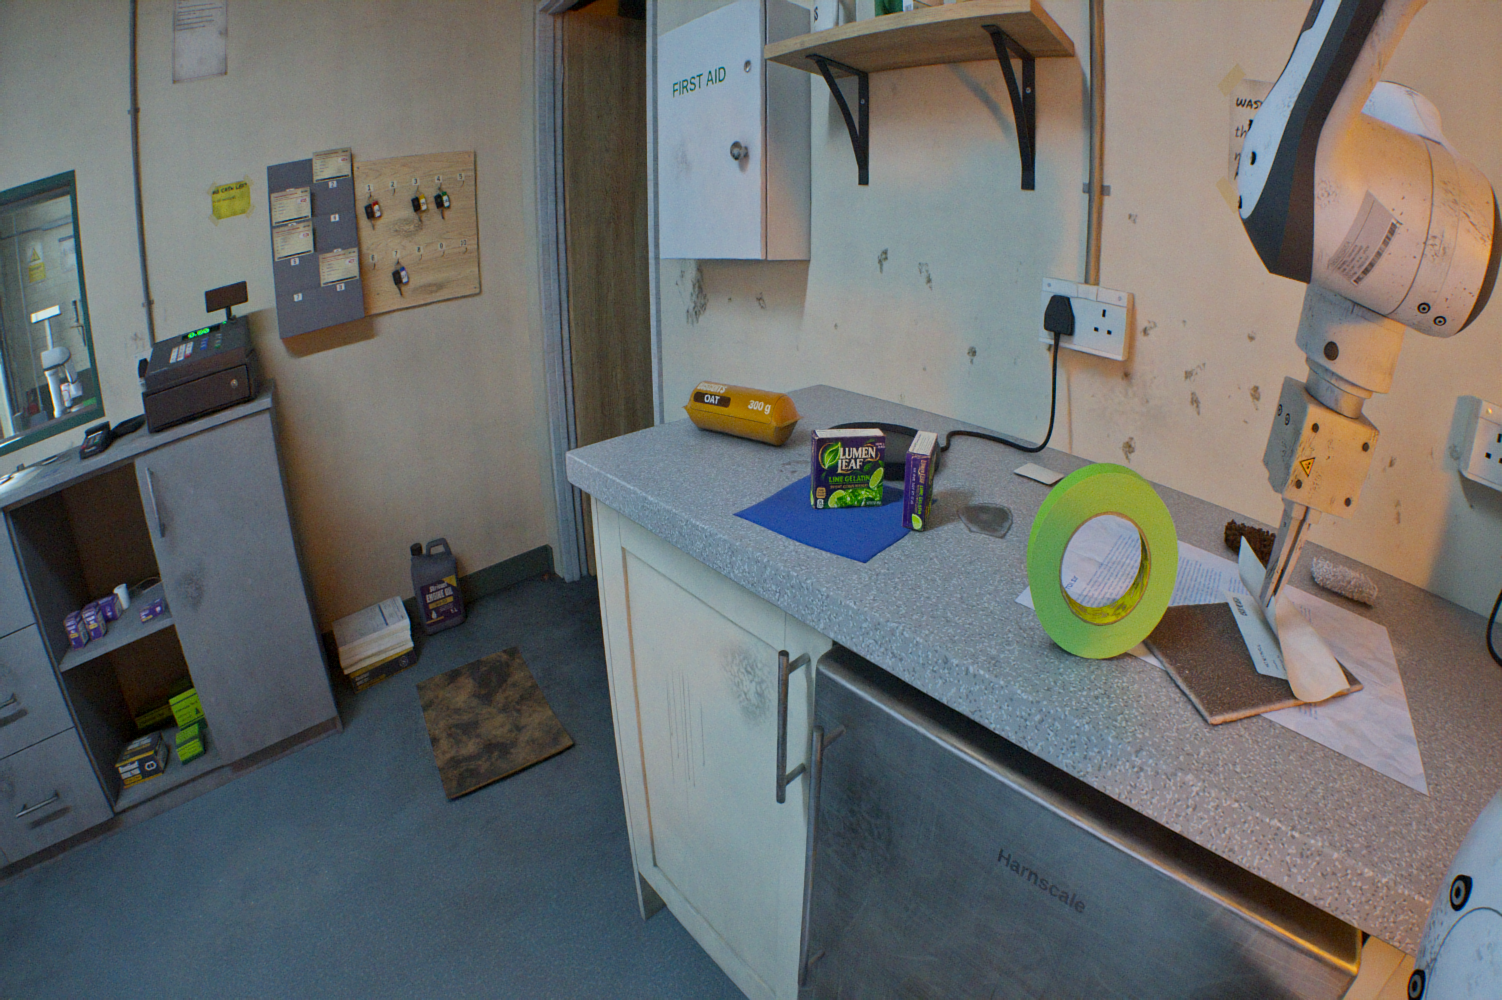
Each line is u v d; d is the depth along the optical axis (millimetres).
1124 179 752
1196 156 657
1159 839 371
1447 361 438
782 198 1164
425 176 1931
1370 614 472
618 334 2487
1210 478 756
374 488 2098
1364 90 159
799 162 1172
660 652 929
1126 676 433
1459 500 452
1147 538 413
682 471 839
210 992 891
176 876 1110
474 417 2348
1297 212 225
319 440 1896
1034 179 863
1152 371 796
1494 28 276
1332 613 480
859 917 631
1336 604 497
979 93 889
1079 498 424
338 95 1614
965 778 484
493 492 2487
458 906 1264
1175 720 382
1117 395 850
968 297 1013
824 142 1156
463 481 2375
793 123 1134
